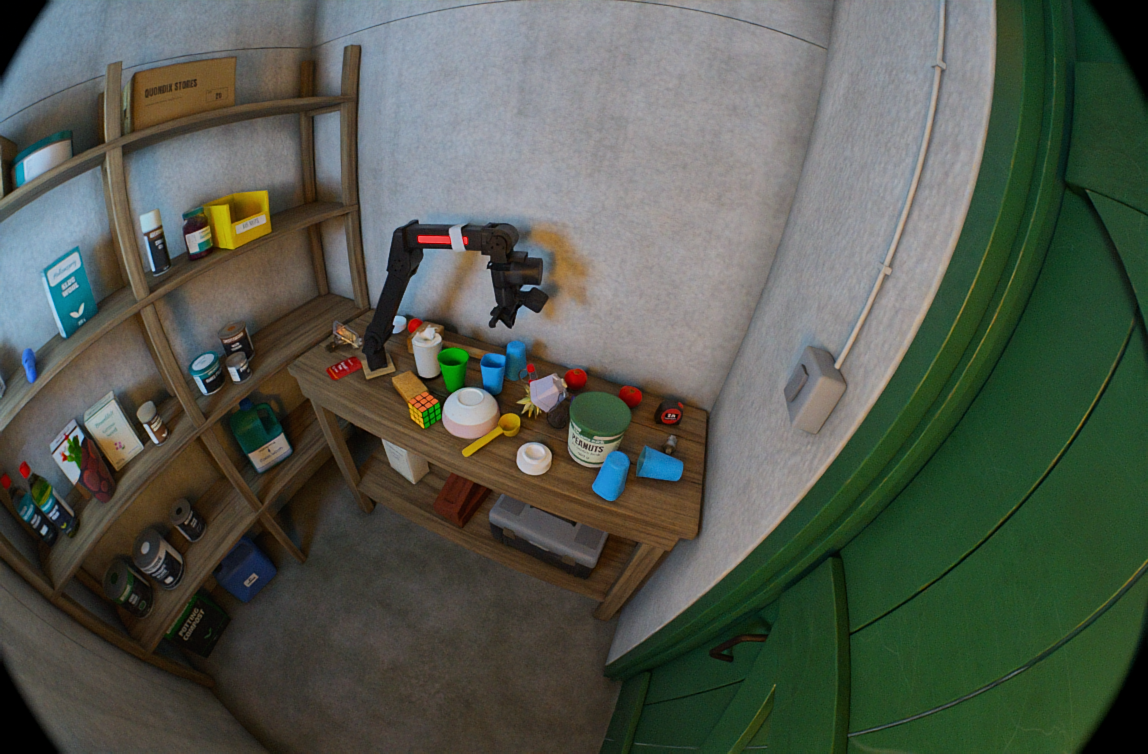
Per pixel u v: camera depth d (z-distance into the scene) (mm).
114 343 478
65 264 223
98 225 332
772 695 292
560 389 914
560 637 1153
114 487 399
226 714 483
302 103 660
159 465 524
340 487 1508
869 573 268
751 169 682
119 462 447
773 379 602
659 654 700
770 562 397
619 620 1210
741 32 510
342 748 615
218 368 773
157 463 524
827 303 441
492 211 944
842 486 301
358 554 1268
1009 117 84
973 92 113
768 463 512
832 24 403
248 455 958
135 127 258
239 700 578
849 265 386
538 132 788
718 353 955
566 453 856
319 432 1252
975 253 157
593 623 1214
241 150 724
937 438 233
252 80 620
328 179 1041
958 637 115
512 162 850
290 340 1031
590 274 958
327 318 1168
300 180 1017
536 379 1028
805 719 208
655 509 754
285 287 1133
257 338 1012
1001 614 86
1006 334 159
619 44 611
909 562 216
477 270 1063
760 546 438
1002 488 135
